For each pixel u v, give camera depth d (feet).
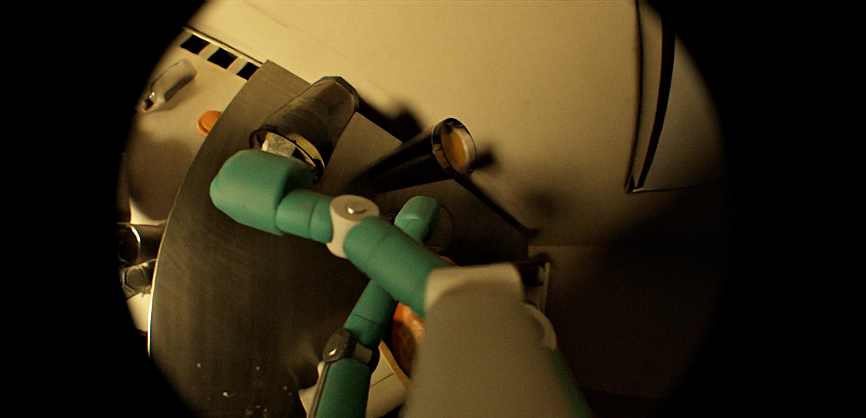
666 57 0.295
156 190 0.437
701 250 1.777
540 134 1.176
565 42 0.561
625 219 1.993
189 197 0.398
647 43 0.345
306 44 0.750
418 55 0.819
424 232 0.321
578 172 1.438
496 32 0.625
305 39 0.719
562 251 4.034
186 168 0.550
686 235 1.815
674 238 2.066
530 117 1.063
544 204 2.202
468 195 1.586
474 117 1.189
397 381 0.590
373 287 0.227
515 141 1.316
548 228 3.026
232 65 0.681
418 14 0.603
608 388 2.170
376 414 0.469
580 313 3.262
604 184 1.468
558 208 2.214
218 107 0.640
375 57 0.850
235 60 0.687
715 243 1.562
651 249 2.600
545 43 0.603
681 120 0.550
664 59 0.306
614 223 2.204
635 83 0.569
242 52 0.720
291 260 0.659
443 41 0.723
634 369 2.003
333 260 0.786
